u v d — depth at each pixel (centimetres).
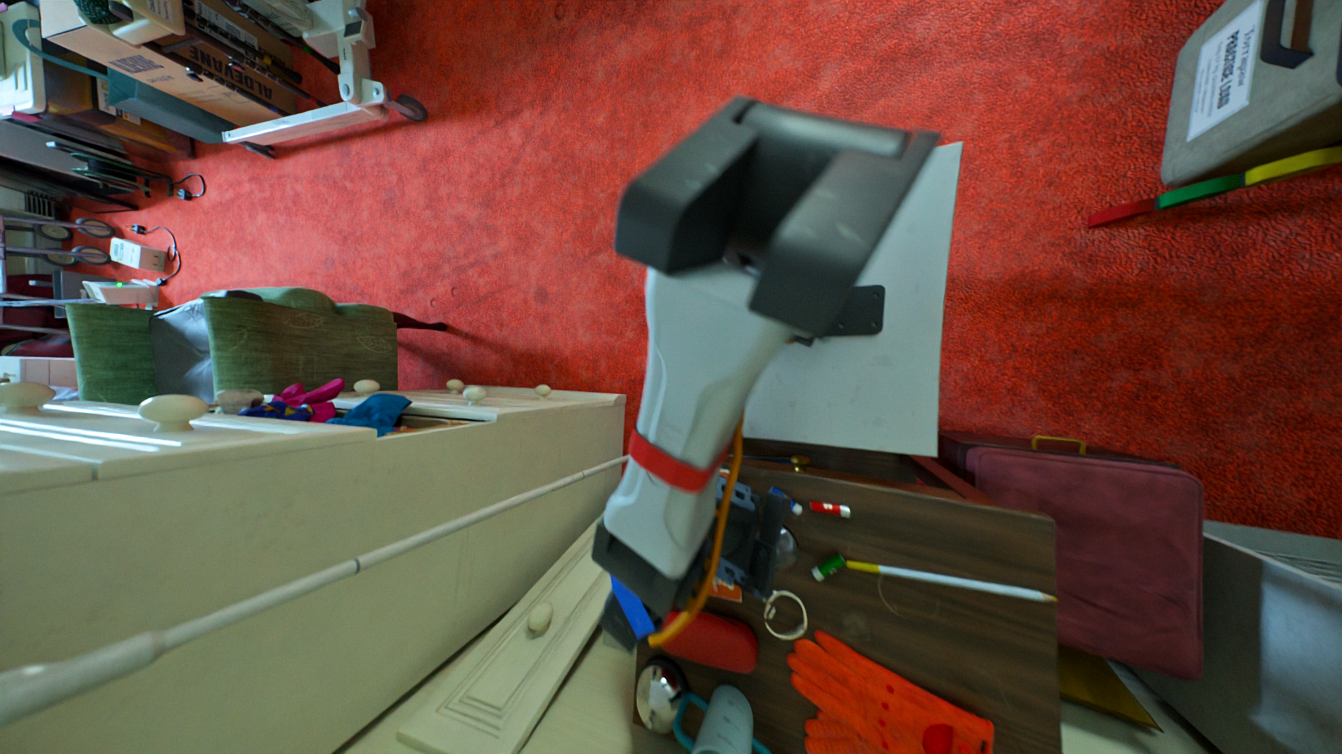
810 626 52.6
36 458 42.1
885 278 50.1
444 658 75.3
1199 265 86.5
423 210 165.9
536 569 95.9
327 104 181.7
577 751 61.4
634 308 132.1
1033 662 44.9
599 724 65.1
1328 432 81.9
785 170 15.4
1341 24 62.4
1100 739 72.5
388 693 66.8
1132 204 85.2
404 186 168.9
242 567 49.8
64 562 40.1
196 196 215.2
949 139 99.7
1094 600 68.5
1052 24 94.0
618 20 131.7
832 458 89.8
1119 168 90.1
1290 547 78.1
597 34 134.6
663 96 126.6
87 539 41.0
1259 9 72.6
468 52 154.2
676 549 20.5
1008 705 45.8
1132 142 89.5
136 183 212.7
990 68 97.4
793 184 15.4
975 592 46.3
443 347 164.8
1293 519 83.4
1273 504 84.1
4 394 67.5
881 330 49.4
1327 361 81.8
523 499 70.7
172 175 220.8
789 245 11.1
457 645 77.5
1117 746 71.7
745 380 14.1
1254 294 84.3
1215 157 77.7
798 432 54.2
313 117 167.1
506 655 73.0
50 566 39.6
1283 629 62.1
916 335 49.0
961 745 46.0
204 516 46.8
